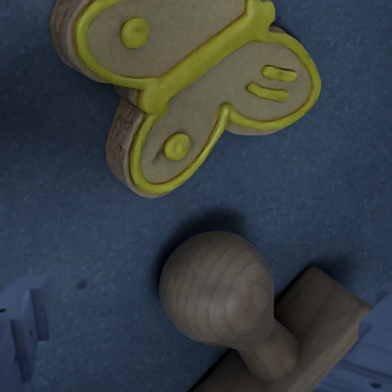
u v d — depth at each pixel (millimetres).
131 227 309
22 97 276
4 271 292
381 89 344
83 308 311
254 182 329
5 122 276
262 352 323
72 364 317
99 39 269
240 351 326
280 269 349
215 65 290
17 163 282
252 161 325
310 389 330
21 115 277
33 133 281
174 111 289
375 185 359
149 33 273
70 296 307
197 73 284
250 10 287
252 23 288
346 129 342
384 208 366
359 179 354
